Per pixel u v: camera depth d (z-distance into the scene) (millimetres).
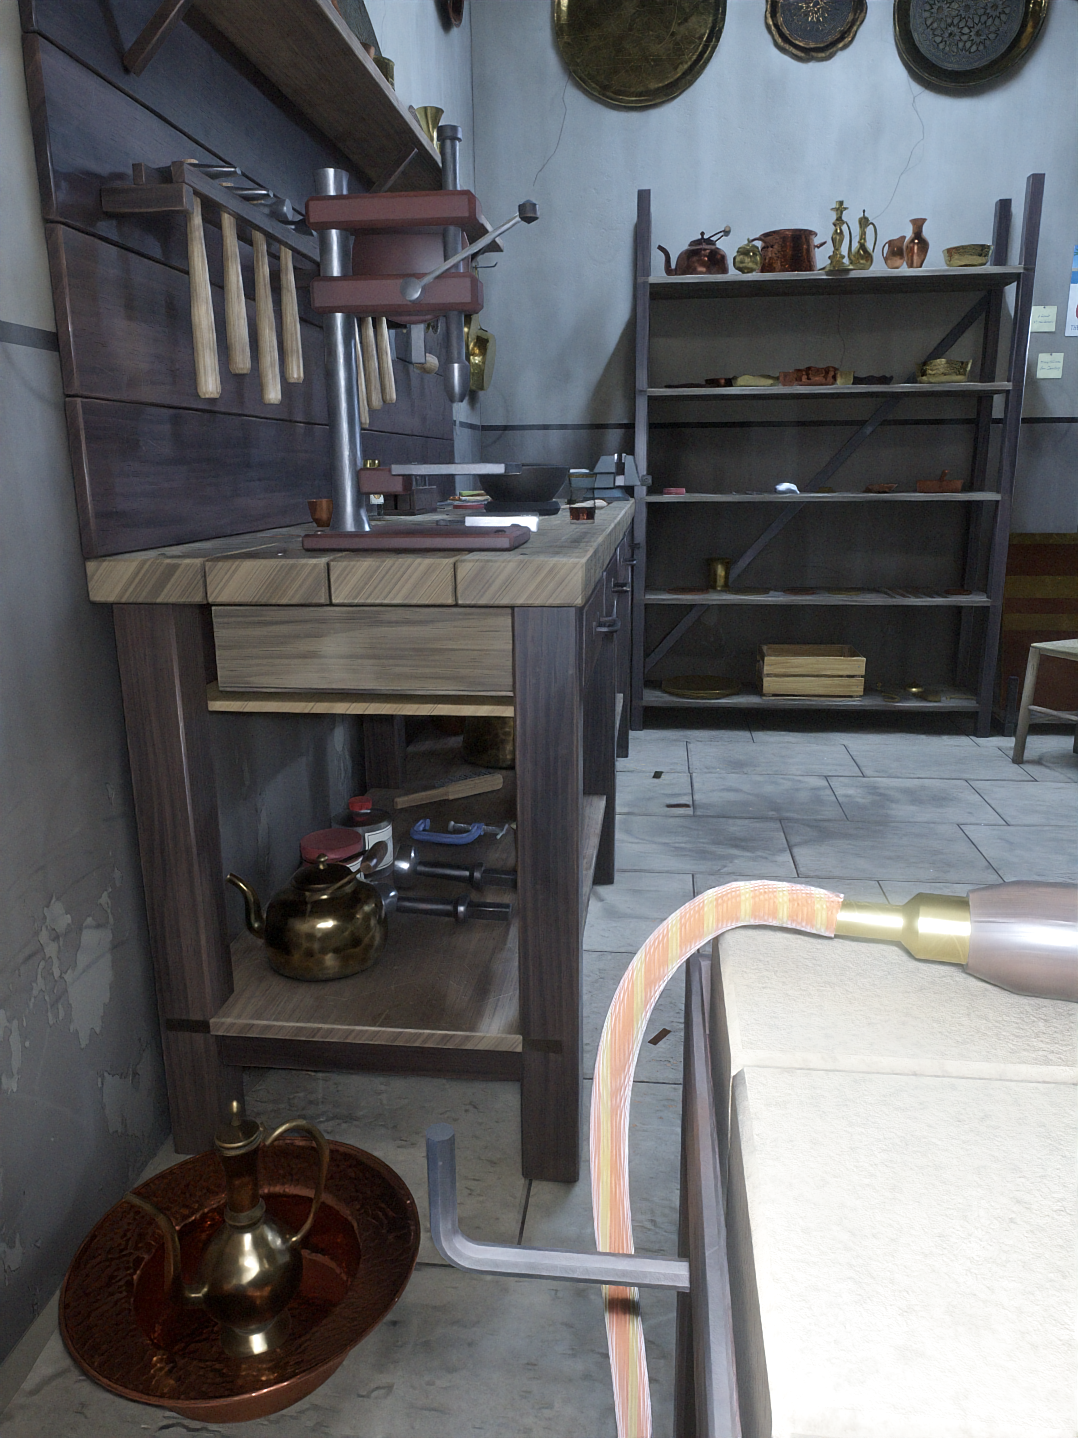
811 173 3544
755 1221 229
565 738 1230
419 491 2266
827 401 3718
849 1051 290
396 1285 1076
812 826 2736
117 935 1323
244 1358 1007
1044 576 3720
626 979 363
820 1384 186
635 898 2292
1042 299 3557
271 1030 1378
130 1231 1165
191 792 1311
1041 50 3377
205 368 1329
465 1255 276
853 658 3618
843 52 3444
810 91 3483
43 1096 1168
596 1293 1200
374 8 2397
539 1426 1034
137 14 1291
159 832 1324
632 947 2059
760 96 3504
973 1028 301
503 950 1573
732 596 3620
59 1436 1028
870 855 2530
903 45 3383
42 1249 1172
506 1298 1194
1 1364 1102
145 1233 1168
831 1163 245
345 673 1341
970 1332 197
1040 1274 211
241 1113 1490
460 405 3498
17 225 1094
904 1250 218
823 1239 221
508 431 3874
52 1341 1141
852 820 2786
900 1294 206
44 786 1160
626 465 3022
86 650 1240
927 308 3605
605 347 3761
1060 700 3716
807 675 3920
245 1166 1077
